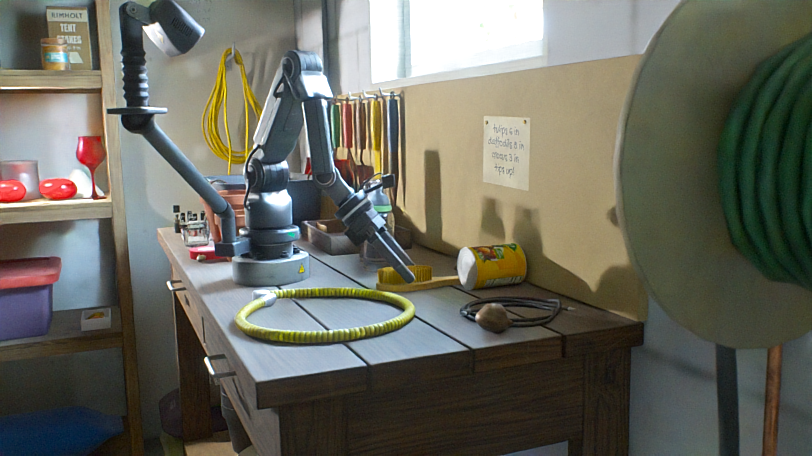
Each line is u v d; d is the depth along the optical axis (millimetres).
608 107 1110
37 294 2253
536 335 1037
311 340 1017
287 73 1277
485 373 1019
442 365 968
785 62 542
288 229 1414
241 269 1395
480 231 1514
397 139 1853
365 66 2124
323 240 1746
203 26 2674
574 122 1191
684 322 610
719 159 579
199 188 1213
